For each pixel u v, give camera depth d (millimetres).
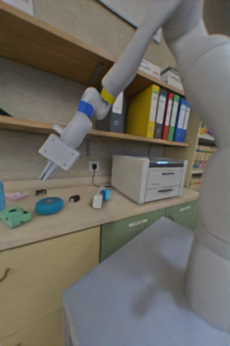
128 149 1049
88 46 499
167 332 193
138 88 778
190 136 993
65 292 237
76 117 390
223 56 193
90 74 666
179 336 190
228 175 171
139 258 324
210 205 196
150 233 427
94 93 374
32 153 721
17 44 497
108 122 644
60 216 488
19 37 464
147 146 1146
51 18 633
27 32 441
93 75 662
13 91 624
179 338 188
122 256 327
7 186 684
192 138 979
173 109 807
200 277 212
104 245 548
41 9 608
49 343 519
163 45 991
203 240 208
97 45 762
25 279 409
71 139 395
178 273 290
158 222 499
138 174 619
